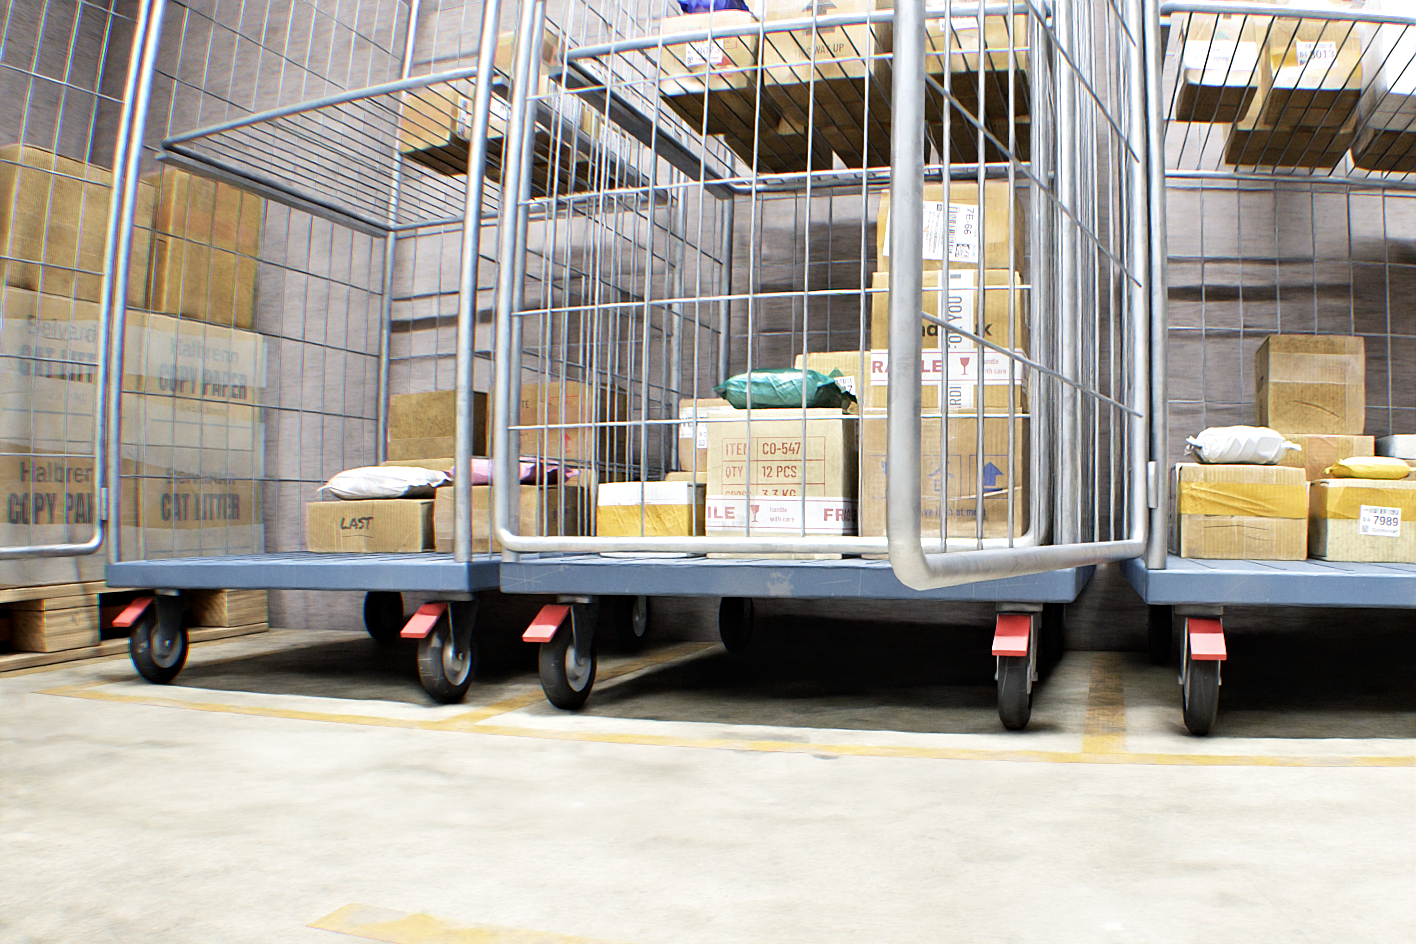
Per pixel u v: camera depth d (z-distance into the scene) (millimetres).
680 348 1916
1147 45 1203
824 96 1599
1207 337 2073
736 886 745
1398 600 1219
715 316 2197
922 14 590
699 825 896
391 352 2304
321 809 876
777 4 1534
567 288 1491
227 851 737
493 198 2030
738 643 2047
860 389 1268
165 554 1981
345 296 2313
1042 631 1942
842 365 1662
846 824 911
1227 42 1508
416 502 1765
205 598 2172
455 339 2279
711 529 1455
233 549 2196
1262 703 1523
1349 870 772
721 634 2028
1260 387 1822
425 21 2242
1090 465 2026
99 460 1439
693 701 1514
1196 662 1254
